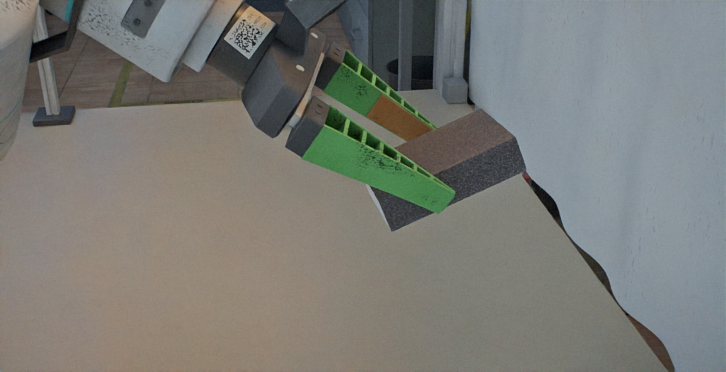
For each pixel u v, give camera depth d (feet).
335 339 2.932
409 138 2.077
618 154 3.132
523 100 4.063
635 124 2.990
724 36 2.417
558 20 3.597
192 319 3.038
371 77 2.100
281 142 4.436
